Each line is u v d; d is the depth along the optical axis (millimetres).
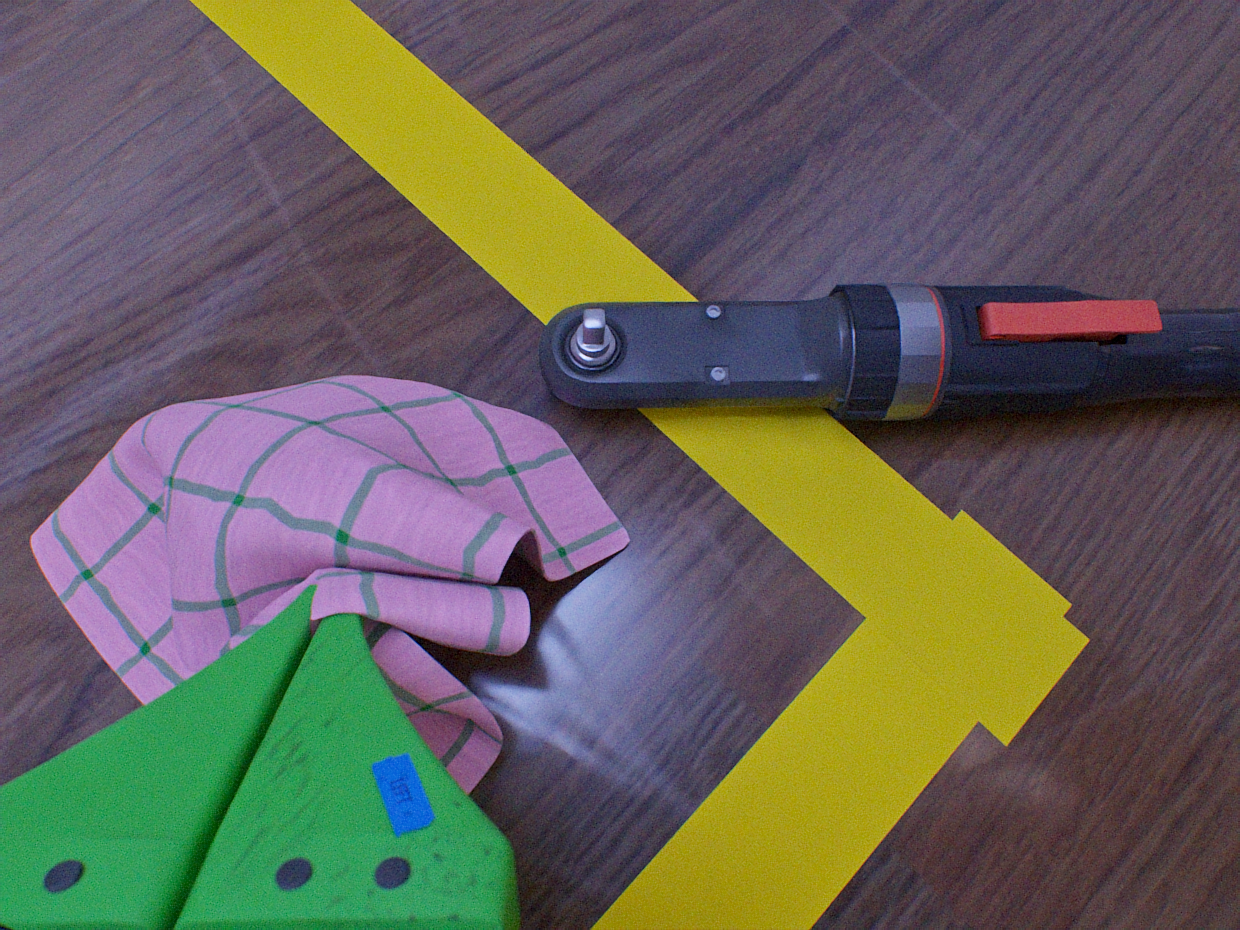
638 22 300
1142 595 244
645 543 244
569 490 242
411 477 181
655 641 236
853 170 284
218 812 126
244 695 144
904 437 256
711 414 256
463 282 267
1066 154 289
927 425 257
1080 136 291
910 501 250
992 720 232
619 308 236
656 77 293
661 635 236
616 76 293
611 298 267
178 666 228
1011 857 222
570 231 274
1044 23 306
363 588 169
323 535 175
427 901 109
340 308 263
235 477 184
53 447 247
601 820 221
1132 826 225
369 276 267
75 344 257
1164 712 234
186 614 187
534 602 238
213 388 254
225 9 296
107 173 275
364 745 133
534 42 296
